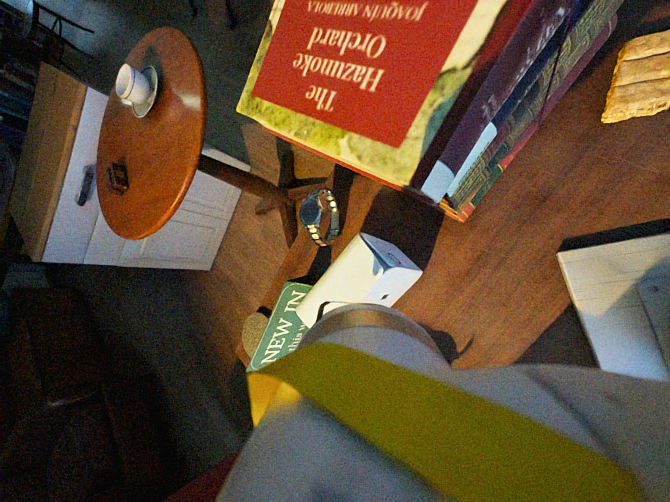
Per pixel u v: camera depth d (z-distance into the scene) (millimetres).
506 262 298
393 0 164
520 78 175
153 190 788
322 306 131
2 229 1742
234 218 1750
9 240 1823
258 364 393
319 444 53
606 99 267
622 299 242
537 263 284
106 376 2324
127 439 1656
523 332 285
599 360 246
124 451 1609
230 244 1750
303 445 54
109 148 975
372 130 164
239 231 1713
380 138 161
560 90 265
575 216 272
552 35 181
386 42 164
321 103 187
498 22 133
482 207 314
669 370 226
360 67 172
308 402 66
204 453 1697
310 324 269
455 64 142
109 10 3129
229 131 1848
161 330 2094
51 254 1206
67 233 1209
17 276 3416
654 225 246
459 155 146
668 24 254
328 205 423
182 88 743
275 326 381
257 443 61
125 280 2482
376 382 66
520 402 56
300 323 409
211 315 1790
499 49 132
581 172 273
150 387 2097
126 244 1392
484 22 136
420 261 346
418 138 148
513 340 289
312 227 365
